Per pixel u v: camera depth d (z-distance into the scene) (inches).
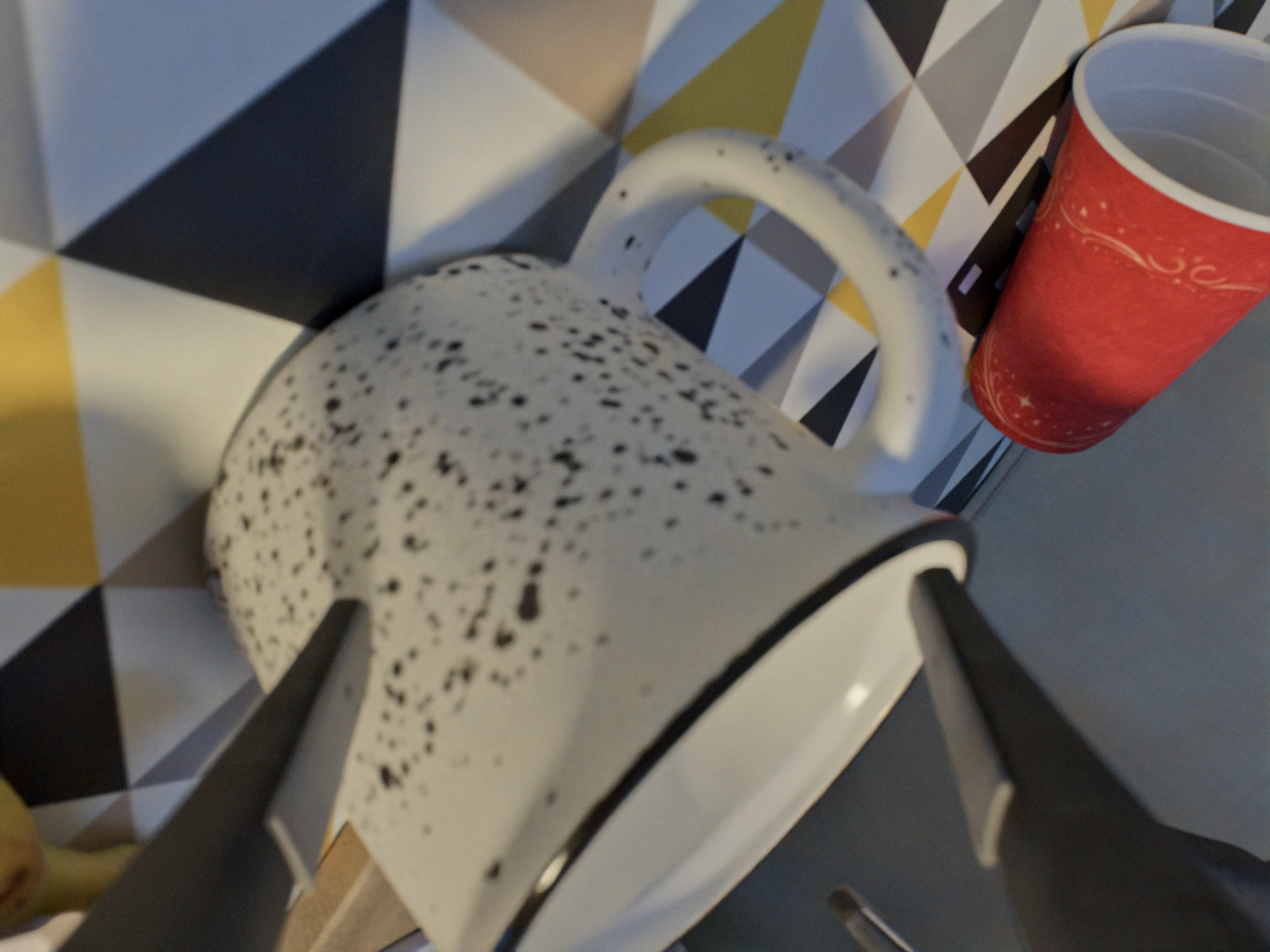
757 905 18.57
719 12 5.67
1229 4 11.29
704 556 3.85
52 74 3.53
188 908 2.84
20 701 5.19
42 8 3.39
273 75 4.09
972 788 3.32
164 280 4.31
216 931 2.84
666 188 5.02
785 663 6.52
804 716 6.41
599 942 5.61
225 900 2.91
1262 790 14.55
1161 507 15.59
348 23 4.18
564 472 4.14
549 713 3.66
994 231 10.53
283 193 4.45
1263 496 14.85
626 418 4.37
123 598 5.25
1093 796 2.94
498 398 4.44
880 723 6.27
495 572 3.96
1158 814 15.25
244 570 4.80
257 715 3.55
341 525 4.37
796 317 8.61
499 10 4.65
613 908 5.81
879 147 7.83
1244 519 14.95
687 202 5.19
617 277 5.34
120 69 3.67
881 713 6.23
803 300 8.51
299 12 4.01
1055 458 16.55
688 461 4.21
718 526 3.95
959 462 15.30
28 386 4.17
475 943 3.68
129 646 5.49
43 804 5.79
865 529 3.99
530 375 4.53
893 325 4.15
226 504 4.89
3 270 3.82
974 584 17.15
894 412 4.14
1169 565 15.47
